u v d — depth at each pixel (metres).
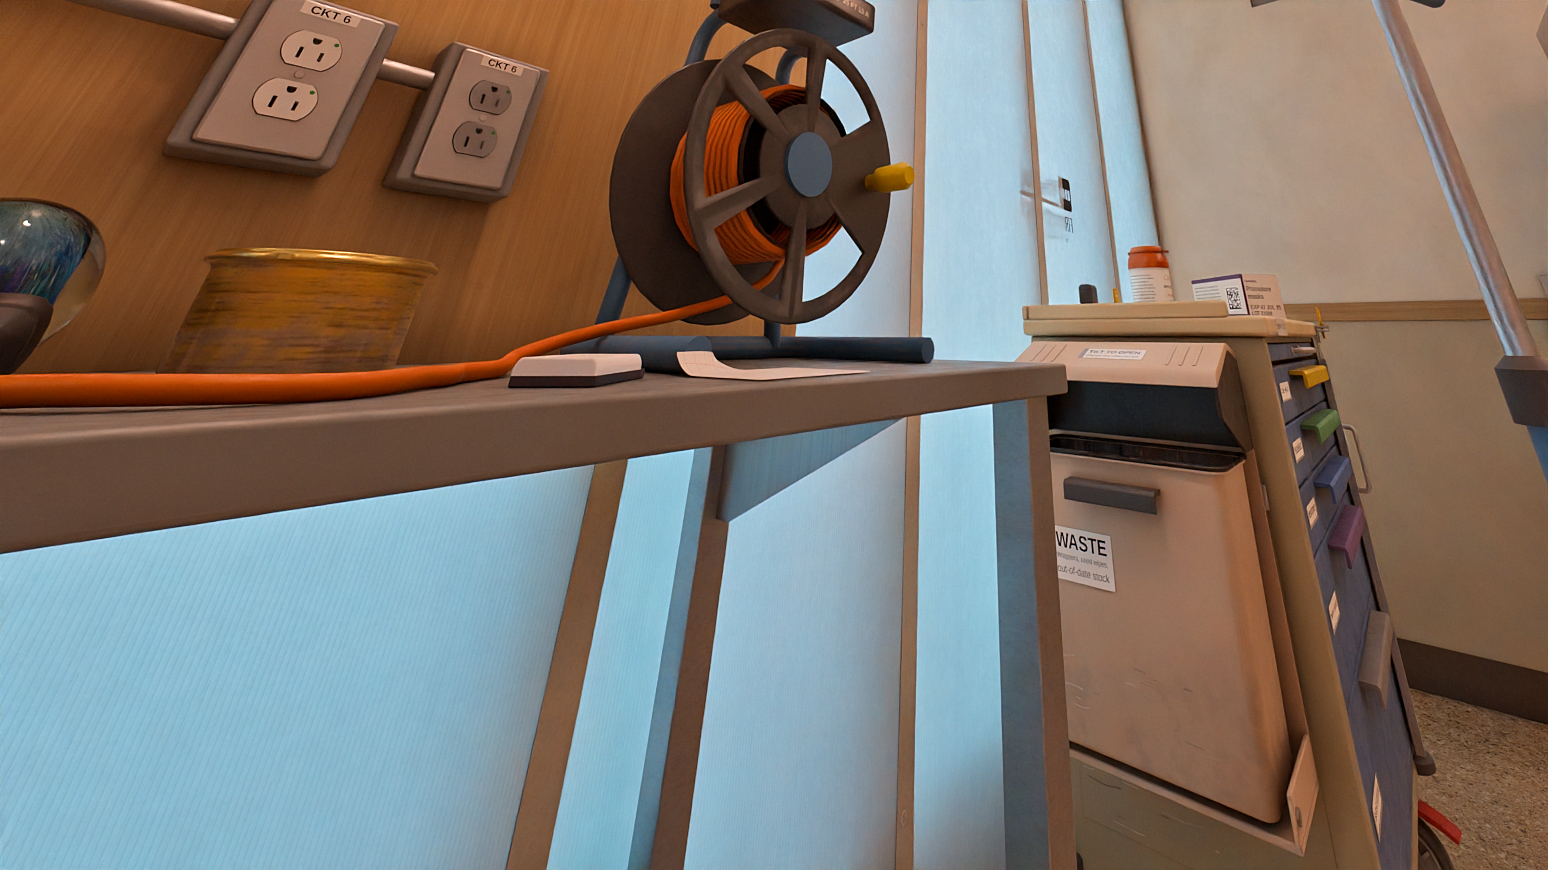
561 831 0.574
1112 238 2.119
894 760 0.884
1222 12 2.752
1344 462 1.191
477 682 0.555
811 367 0.488
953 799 0.951
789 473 0.655
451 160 0.528
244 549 0.470
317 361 0.315
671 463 0.741
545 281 0.605
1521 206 1.915
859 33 0.704
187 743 0.429
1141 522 0.864
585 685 0.617
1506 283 0.553
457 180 0.528
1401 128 2.181
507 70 0.582
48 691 0.393
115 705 0.411
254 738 0.452
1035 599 0.481
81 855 0.388
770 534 0.821
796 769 0.768
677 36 0.803
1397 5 0.688
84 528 0.153
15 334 0.263
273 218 0.467
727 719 0.718
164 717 0.424
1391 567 1.806
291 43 0.464
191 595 0.446
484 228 0.575
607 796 0.609
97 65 0.419
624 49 0.737
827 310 0.561
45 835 0.381
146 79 0.435
